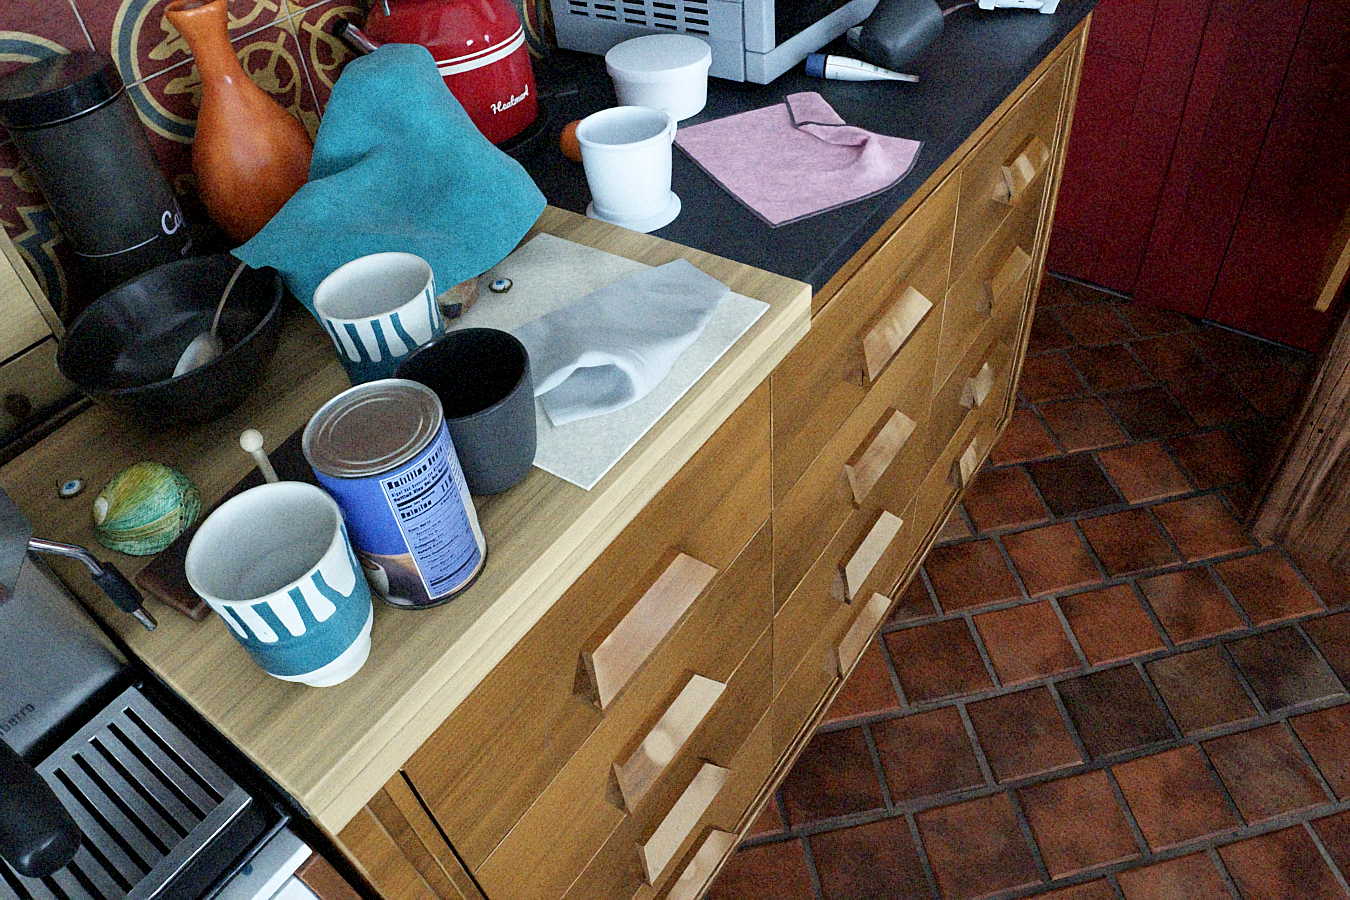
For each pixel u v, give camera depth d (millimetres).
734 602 962
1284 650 1482
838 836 1325
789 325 733
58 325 680
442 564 514
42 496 621
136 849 445
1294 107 1747
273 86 907
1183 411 1933
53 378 695
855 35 1153
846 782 1386
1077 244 2235
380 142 753
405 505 475
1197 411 1923
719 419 688
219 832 454
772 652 1142
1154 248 2102
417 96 727
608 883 958
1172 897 1212
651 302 729
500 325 724
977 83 1067
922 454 1422
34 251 769
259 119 796
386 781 499
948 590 1634
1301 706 1408
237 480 620
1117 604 1584
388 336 584
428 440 468
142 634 527
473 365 595
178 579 540
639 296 736
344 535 451
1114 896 1223
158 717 503
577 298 743
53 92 653
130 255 754
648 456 618
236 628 438
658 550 769
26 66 705
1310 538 1598
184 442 653
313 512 479
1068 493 1781
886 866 1286
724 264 771
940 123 990
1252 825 1275
